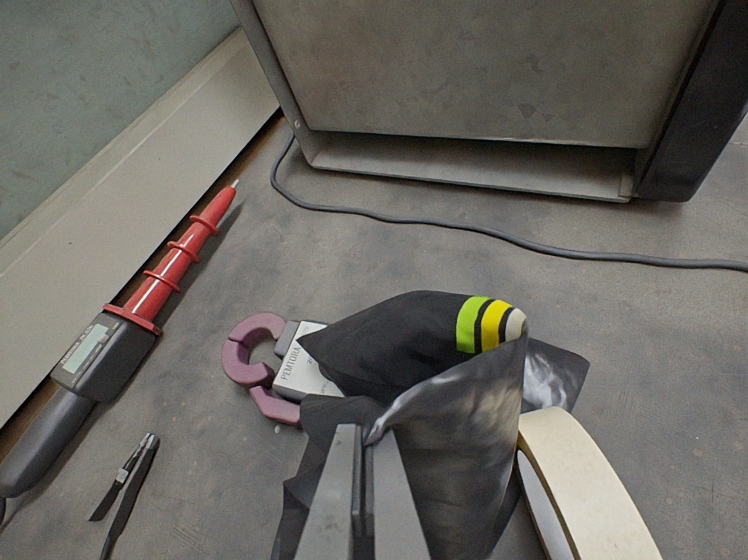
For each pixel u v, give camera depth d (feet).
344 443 0.346
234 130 1.665
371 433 0.340
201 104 1.496
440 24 0.911
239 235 1.456
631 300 0.924
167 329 1.271
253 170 1.691
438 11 0.888
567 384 0.813
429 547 0.555
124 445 1.060
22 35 1.123
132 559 0.881
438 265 1.133
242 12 1.077
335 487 0.294
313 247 1.314
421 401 0.366
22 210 1.216
